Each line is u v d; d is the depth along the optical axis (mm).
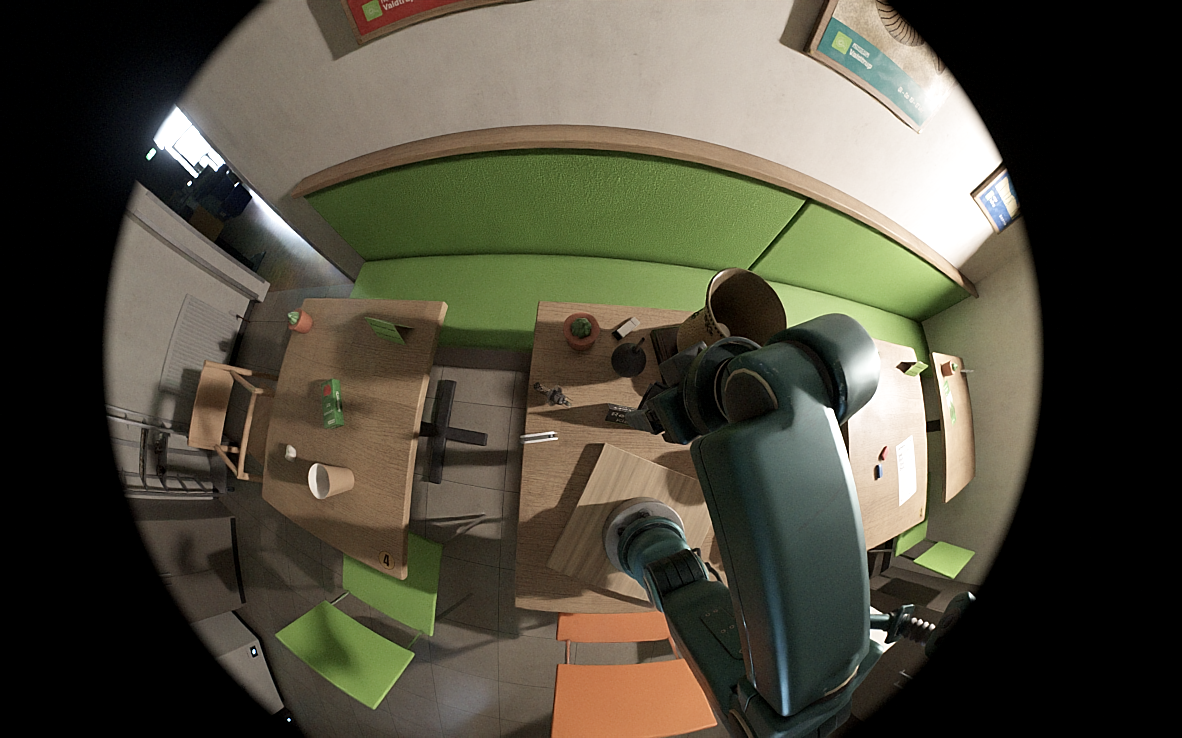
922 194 353
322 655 277
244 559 824
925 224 436
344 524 446
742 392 85
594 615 613
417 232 869
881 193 450
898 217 487
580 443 518
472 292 941
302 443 501
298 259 1645
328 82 310
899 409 505
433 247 961
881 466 447
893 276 694
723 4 202
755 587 55
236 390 1269
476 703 709
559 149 569
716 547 442
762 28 220
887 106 211
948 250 450
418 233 875
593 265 970
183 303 733
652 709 299
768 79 325
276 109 301
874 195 471
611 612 405
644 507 423
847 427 507
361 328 600
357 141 513
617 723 267
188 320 798
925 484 409
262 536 932
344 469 469
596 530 451
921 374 815
